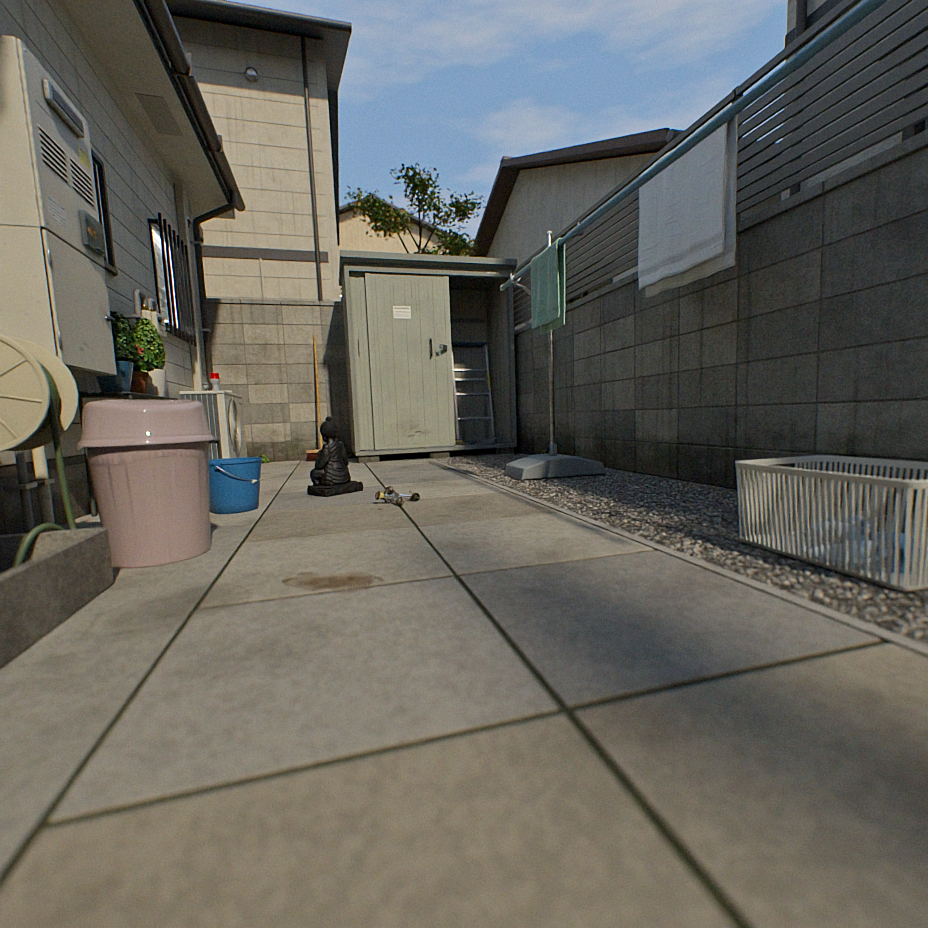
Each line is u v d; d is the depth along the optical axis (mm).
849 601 1003
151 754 612
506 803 513
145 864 459
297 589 1186
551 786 534
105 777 575
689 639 855
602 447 3506
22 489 1788
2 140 1628
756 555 1330
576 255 3751
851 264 1792
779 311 2088
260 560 1448
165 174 3936
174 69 3039
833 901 402
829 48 1855
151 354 2595
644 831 473
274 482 3323
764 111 2132
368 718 666
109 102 2931
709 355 2477
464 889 422
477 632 916
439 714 669
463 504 2237
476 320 5454
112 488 1381
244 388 4934
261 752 607
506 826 484
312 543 1626
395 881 432
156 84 3051
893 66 1660
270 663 829
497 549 1471
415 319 4554
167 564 1445
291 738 631
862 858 438
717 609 977
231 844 477
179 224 4172
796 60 1178
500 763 571
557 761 571
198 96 3295
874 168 1692
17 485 1765
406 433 4626
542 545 1496
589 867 438
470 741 612
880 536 1058
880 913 391
